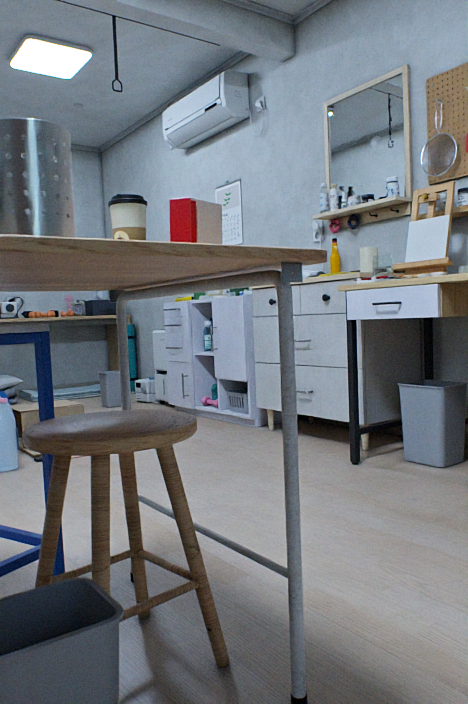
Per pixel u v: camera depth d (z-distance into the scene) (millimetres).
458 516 1740
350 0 2966
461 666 1004
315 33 3186
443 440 2268
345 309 2594
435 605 1219
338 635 1122
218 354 3462
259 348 3127
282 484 2156
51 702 678
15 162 626
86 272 872
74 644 690
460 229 2559
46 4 3042
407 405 2376
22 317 5261
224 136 3954
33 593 800
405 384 2368
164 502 2000
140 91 4270
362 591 1297
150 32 3396
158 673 1024
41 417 1306
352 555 1494
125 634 1158
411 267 2458
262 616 1207
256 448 2769
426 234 2454
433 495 1950
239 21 3094
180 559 1515
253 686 976
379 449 2641
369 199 2843
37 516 1905
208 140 4115
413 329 2732
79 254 645
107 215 5621
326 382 2727
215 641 1029
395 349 2661
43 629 807
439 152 2571
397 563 1434
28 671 659
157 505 1270
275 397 3046
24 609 792
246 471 2361
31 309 5306
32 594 799
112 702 727
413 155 2729
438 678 974
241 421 3406
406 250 2529
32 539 1359
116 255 670
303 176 3351
